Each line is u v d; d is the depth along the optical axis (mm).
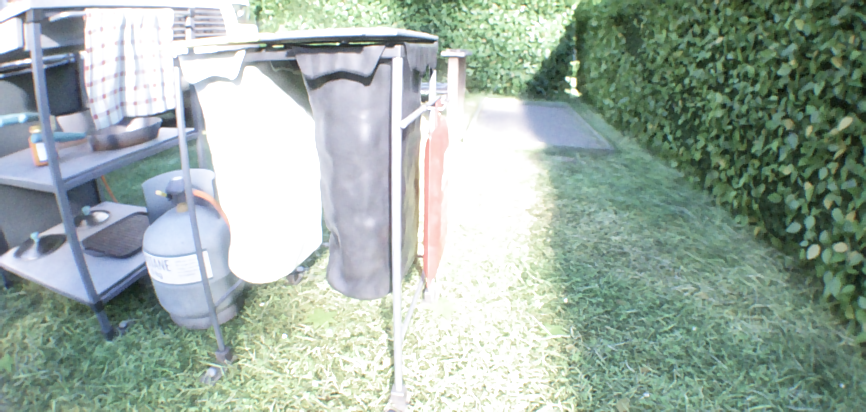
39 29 537
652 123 2400
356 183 633
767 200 1180
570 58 4559
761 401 639
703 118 1717
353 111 594
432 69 820
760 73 1184
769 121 1129
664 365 785
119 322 849
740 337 813
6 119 741
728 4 1432
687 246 1334
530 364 828
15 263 819
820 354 692
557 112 4143
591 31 4165
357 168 623
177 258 787
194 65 586
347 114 596
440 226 728
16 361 622
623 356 836
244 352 822
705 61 1706
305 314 974
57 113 984
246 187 672
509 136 2927
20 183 667
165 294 818
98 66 659
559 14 4445
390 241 704
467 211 1600
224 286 880
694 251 1301
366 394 742
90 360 705
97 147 874
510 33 4573
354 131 603
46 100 587
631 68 2802
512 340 886
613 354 837
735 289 1060
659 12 2164
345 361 827
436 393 748
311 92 608
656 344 861
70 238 677
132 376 674
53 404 551
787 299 942
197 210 876
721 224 1398
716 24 1473
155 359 736
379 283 713
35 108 962
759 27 1160
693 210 1611
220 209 840
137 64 772
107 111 697
